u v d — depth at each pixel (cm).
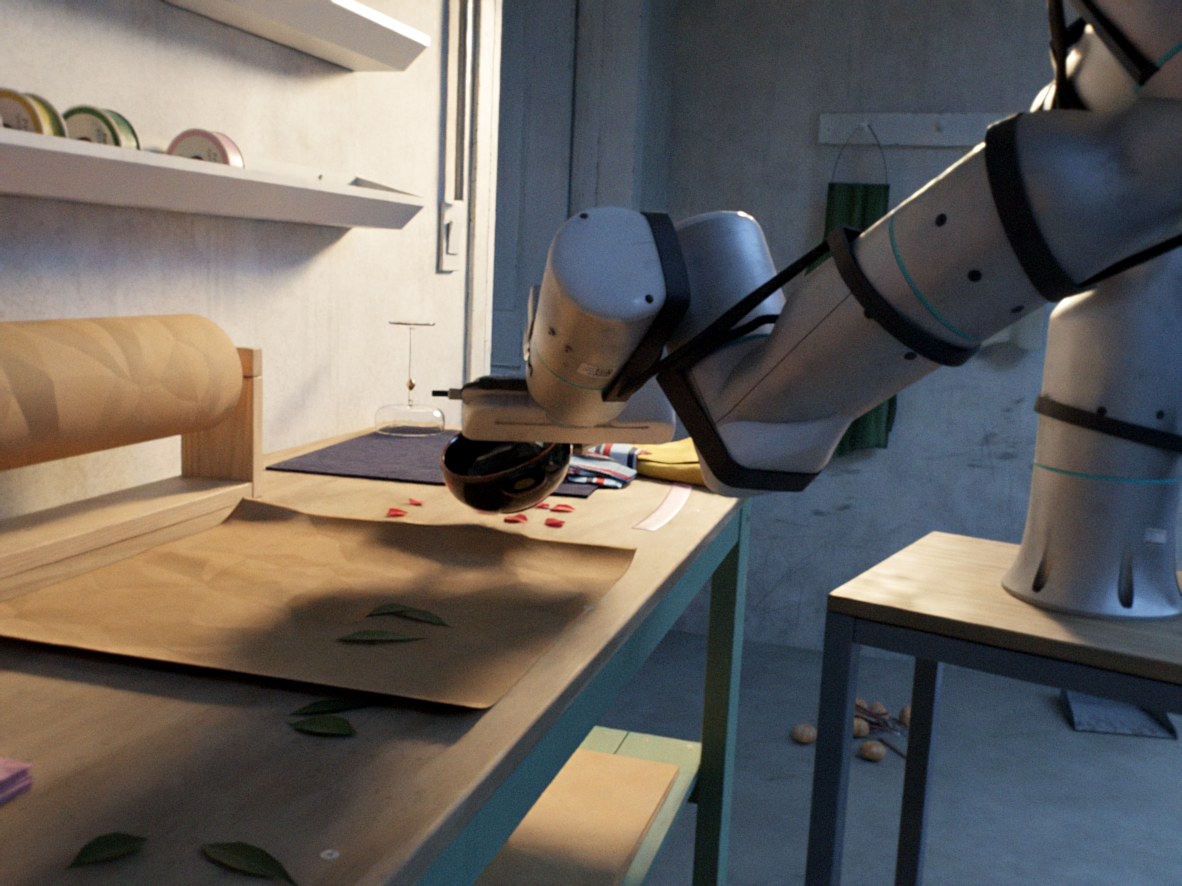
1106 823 250.3
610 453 144.6
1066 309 100.8
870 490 346.7
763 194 344.0
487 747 61.6
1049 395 102.4
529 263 314.4
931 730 130.1
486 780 58.6
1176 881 227.0
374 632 78.4
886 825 244.8
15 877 46.9
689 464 144.1
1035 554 103.6
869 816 248.5
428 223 190.1
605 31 304.2
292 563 96.2
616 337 84.3
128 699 65.8
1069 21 313.9
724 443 82.0
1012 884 223.0
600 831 142.3
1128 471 97.9
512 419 104.1
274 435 150.6
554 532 111.8
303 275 154.0
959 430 336.8
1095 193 63.0
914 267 70.0
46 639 74.0
